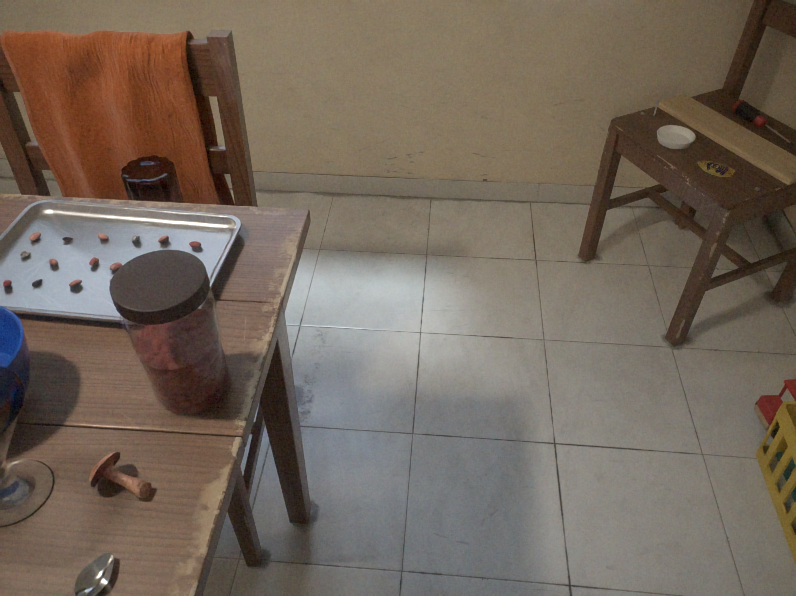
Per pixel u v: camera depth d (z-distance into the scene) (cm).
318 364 177.5
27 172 122.3
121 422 72.7
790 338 183.7
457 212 225.1
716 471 154.4
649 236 215.4
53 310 84.4
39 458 69.6
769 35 187.8
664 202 195.6
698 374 174.7
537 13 188.2
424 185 228.2
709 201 156.8
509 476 153.3
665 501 149.0
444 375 174.6
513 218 222.6
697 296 169.6
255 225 97.3
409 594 134.5
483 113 209.6
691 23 187.0
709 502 148.8
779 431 146.1
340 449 158.6
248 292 87.2
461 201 229.6
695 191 159.7
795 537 138.9
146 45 107.7
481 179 225.8
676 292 196.8
